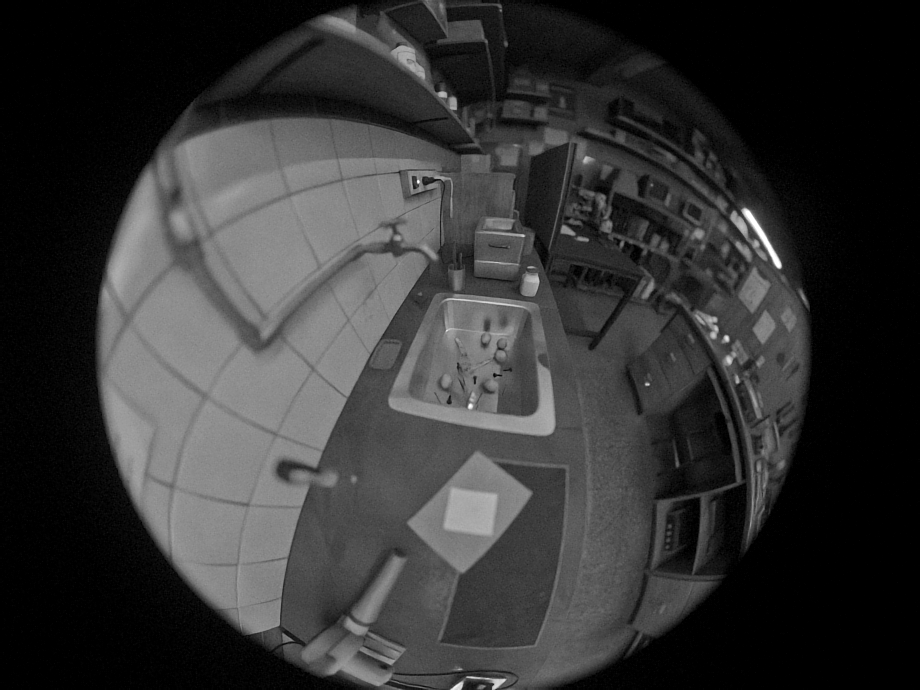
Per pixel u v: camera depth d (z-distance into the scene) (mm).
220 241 108
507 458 341
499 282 770
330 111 151
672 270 1463
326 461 334
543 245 1104
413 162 518
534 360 511
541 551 209
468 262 910
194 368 100
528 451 346
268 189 144
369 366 508
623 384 1283
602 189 1524
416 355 525
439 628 104
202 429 101
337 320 377
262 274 188
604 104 622
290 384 267
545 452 340
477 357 717
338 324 382
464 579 186
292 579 124
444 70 354
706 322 579
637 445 935
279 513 193
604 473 873
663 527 429
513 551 217
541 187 1021
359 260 411
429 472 330
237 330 149
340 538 227
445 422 400
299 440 282
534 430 372
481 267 738
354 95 147
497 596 155
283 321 217
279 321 210
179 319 75
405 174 463
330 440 367
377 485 310
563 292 2184
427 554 222
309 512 251
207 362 120
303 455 288
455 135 635
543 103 910
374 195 392
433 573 196
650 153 747
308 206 229
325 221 278
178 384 75
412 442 371
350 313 418
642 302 2007
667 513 478
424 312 653
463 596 160
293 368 273
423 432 386
